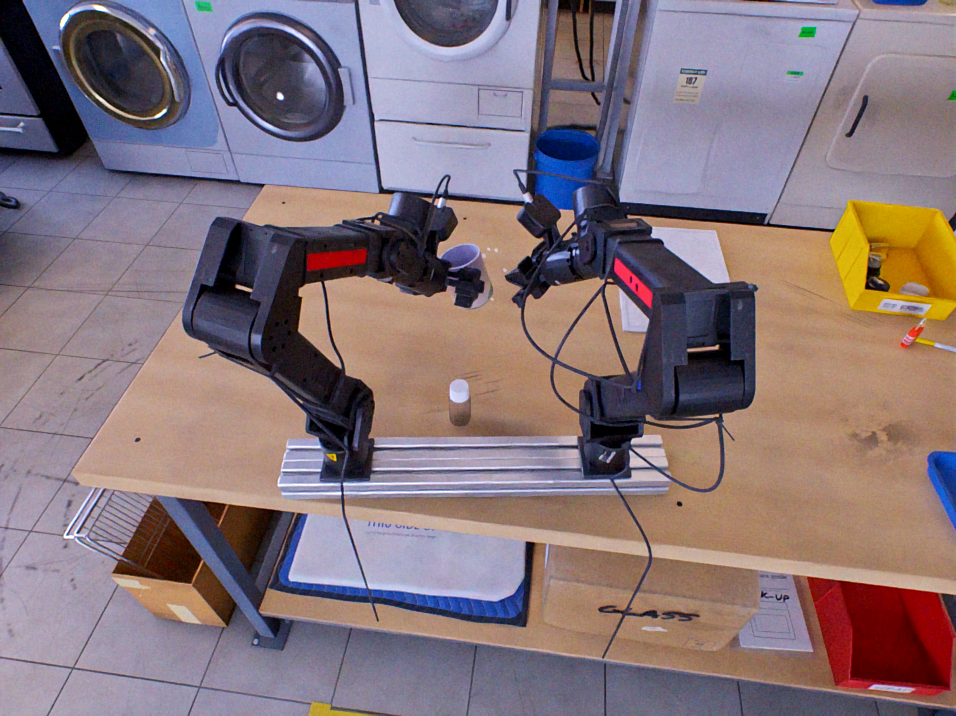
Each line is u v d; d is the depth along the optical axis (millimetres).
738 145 2534
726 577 1211
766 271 1252
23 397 2098
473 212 1375
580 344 1105
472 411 1000
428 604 1443
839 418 1002
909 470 937
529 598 1461
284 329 563
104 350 2249
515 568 1477
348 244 659
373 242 712
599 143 2717
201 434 961
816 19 2166
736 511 885
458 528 886
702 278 567
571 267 836
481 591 1439
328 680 1519
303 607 1439
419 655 1561
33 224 2756
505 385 1038
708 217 2812
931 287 1214
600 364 1073
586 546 877
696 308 542
